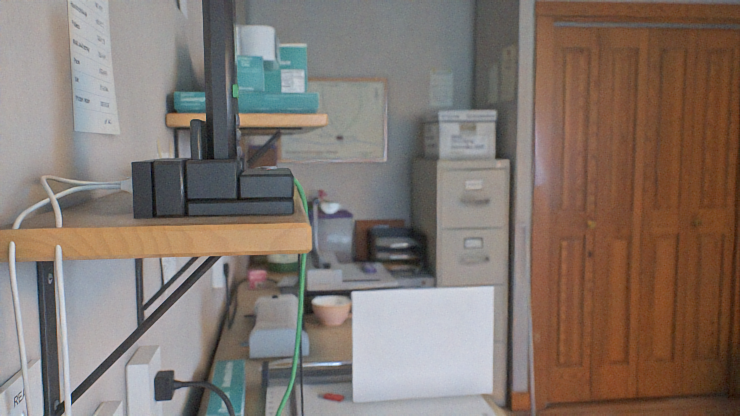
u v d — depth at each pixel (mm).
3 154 431
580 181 3406
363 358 1243
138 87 847
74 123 578
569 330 3477
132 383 749
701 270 3546
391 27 3901
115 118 707
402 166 3991
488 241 3388
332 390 1310
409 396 1264
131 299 785
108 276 683
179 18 1215
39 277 484
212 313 1681
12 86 448
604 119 3385
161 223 424
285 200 461
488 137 3455
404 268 3570
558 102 3343
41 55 504
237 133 491
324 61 3867
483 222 3375
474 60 3988
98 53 658
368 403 1243
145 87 891
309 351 1602
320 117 1062
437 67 3961
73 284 569
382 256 3586
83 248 401
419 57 3941
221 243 412
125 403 747
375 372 1249
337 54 3873
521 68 3263
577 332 3492
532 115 3295
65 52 560
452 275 3380
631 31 3359
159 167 446
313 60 3858
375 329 1241
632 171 3445
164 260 1000
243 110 1068
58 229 401
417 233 3687
